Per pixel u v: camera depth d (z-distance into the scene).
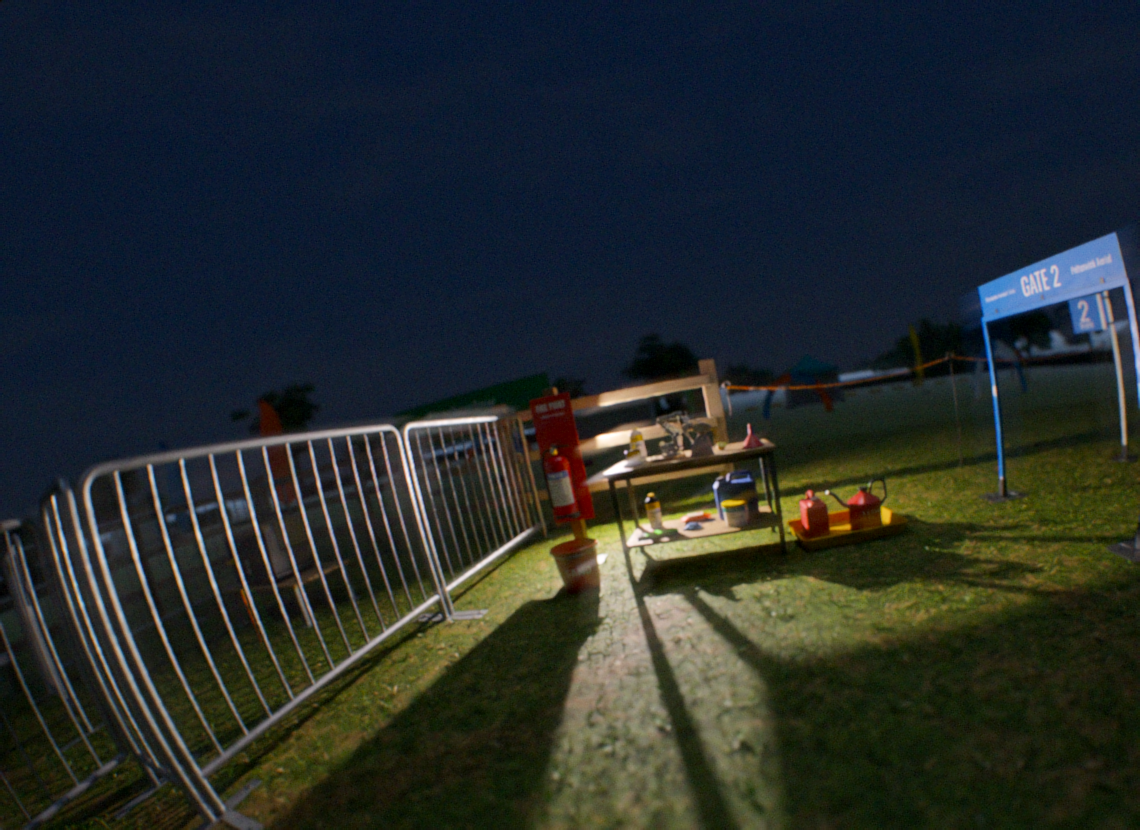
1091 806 0.493
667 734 1.132
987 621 1.259
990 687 0.959
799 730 1.039
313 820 0.800
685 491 4.751
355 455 4.122
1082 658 0.900
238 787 0.880
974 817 0.611
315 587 3.372
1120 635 0.904
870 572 1.899
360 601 2.785
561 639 1.839
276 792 0.893
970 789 0.681
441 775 1.024
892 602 1.582
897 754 0.857
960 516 2.313
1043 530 1.793
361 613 2.491
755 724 1.088
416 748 1.146
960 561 1.758
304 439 1.471
